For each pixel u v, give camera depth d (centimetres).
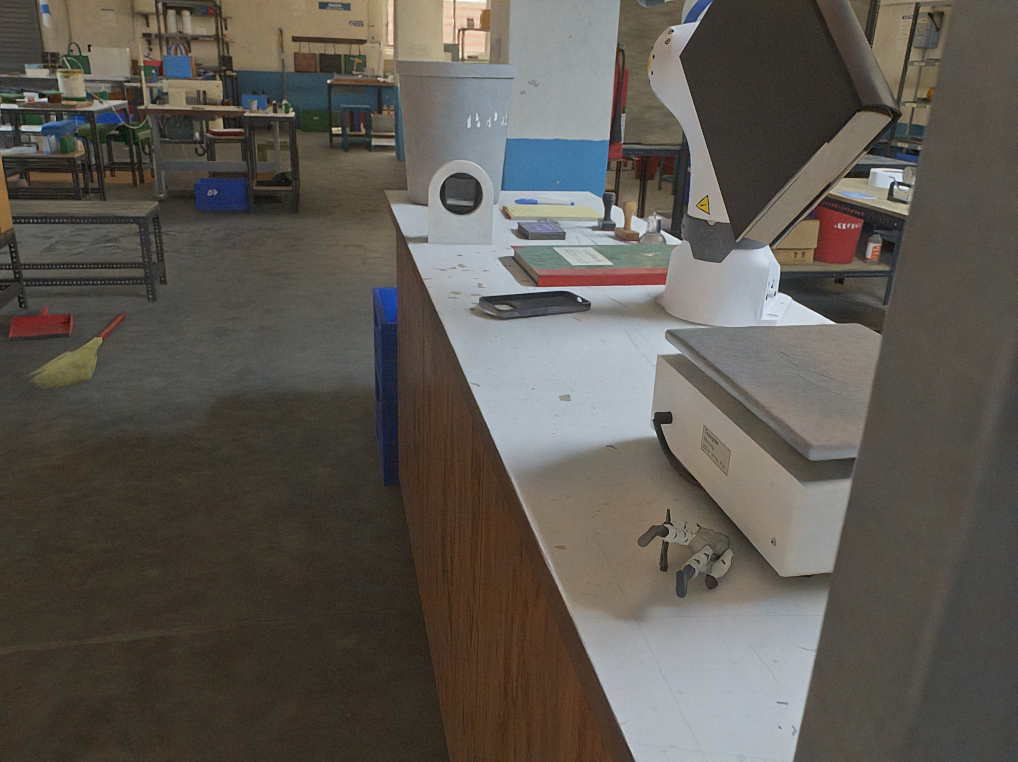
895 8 648.9
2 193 387.4
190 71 962.3
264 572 212.4
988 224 17.0
